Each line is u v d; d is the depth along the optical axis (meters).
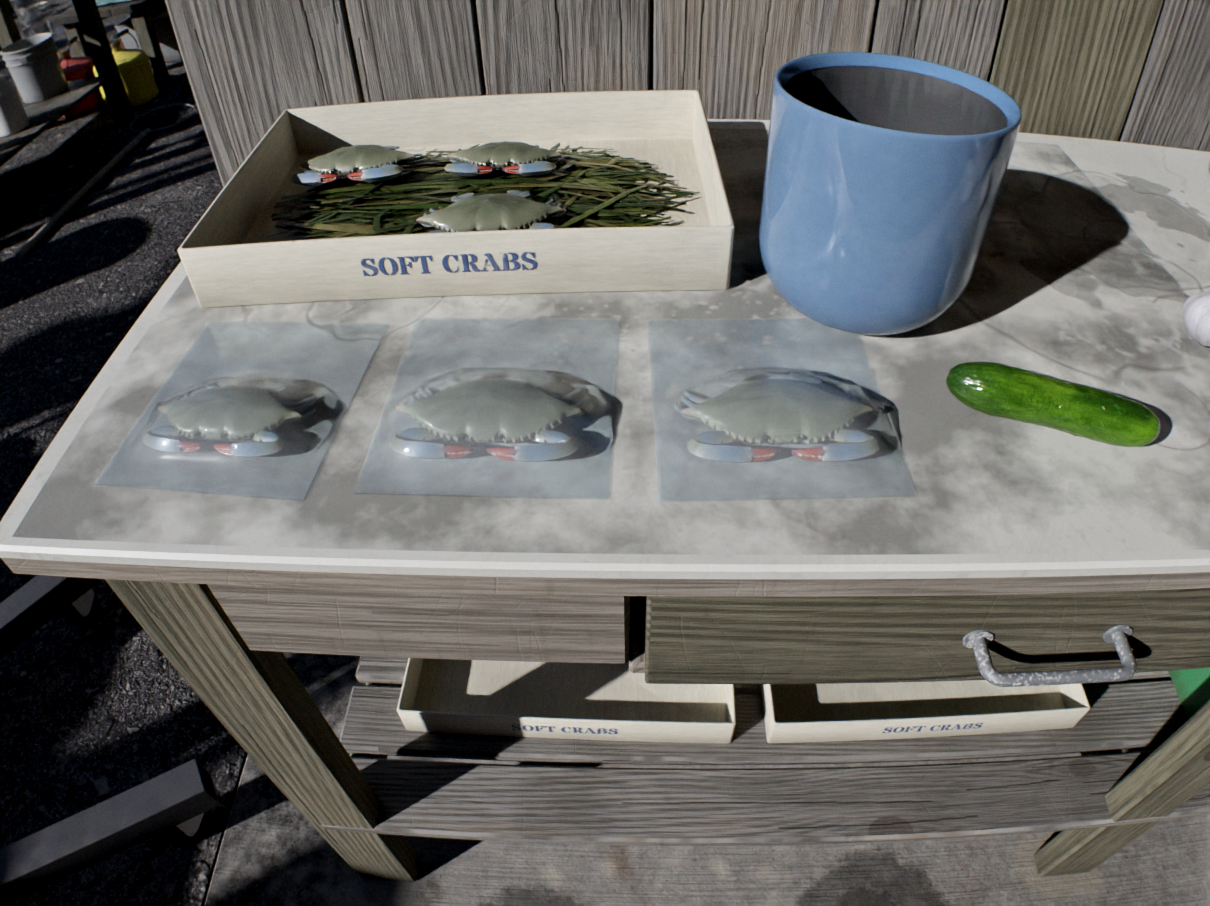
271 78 0.835
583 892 1.079
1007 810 0.906
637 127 0.785
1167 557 0.415
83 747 1.226
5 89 2.597
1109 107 0.816
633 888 1.081
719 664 0.564
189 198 2.635
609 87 0.841
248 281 0.592
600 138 0.793
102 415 0.522
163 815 1.021
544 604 0.549
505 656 0.602
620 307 0.590
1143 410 0.453
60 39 4.534
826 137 0.451
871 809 0.920
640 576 0.429
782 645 0.544
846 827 0.906
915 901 1.048
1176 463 0.467
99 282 2.269
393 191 0.713
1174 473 0.461
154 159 2.910
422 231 0.655
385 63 0.824
